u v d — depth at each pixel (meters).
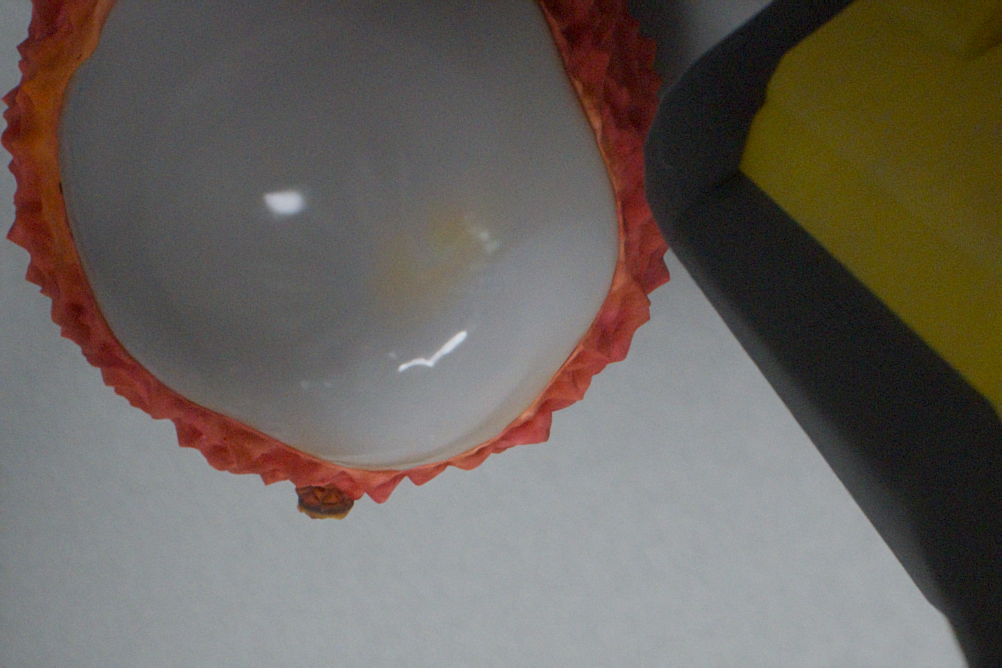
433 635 0.169
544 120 0.101
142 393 0.110
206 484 0.171
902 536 0.053
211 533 0.175
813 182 0.054
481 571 0.161
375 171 0.097
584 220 0.104
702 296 0.131
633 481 0.146
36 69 0.102
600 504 0.149
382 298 0.100
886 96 0.053
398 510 0.161
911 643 0.143
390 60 0.096
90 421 0.173
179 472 0.171
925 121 0.051
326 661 0.179
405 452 0.109
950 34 0.053
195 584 0.181
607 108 0.104
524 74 0.100
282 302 0.099
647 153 0.062
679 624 0.153
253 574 0.176
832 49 0.058
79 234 0.102
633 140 0.106
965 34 0.052
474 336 0.103
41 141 0.103
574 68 0.103
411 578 0.165
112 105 0.098
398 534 0.163
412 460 0.111
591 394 0.142
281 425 0.106
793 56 0.059
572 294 0.105
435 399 0.105
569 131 0.102
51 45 0.102
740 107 0.060
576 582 0.156
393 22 0.096
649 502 0.146
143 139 0.097
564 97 0.102
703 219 0.059
